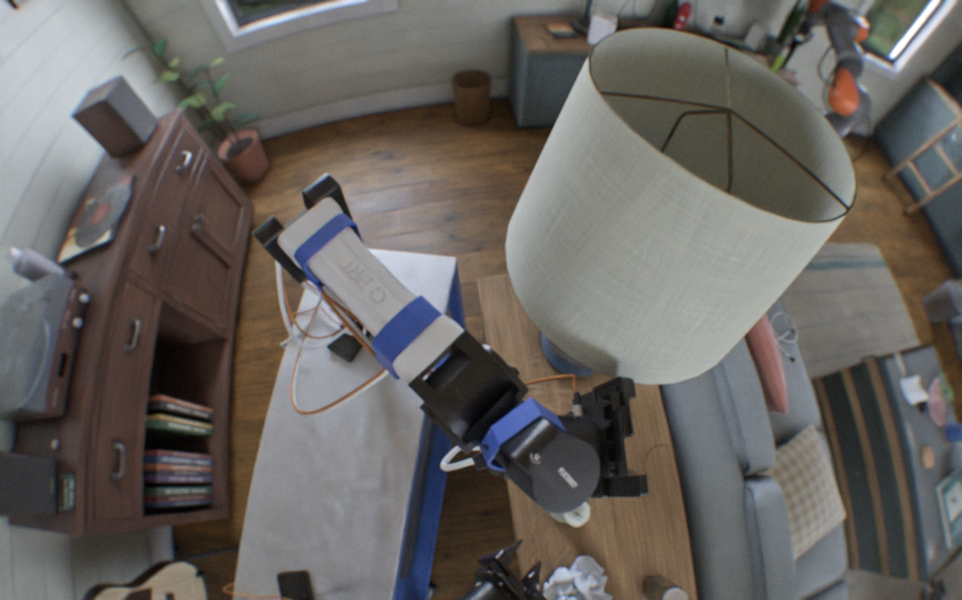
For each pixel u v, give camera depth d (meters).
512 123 2.021
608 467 0.313
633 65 0.281
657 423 0.694
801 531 0.812
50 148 0.769
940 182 1.647
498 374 0.287
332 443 0.659
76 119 0.765
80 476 0.636
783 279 0.221
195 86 1.280
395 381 0.696
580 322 0.334
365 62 1.732
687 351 0.308
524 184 1.854
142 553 1.110
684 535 0.624
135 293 0.928
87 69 0.843
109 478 0.742
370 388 0.692
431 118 2.045
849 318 1.607
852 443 1.229
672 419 0.713
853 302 1.641
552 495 0.236
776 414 1.018
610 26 1.330
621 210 0.225
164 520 0.919
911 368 1.035
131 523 0.782
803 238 0.179
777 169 0.293
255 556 0.588
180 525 1.315
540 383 0.722
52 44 0.634
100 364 0.770
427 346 0.280
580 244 0.275
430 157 1.928
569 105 0.242
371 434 0.665
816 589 0.847
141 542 1.123
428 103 2.087
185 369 1.426
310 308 0.746
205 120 1.773
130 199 0.909
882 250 1.789
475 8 1.512
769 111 0.260
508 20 1.600
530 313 0.392
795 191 0.277
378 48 1.661
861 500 1.158
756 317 0.278
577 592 0.582
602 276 0.277
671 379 0.364
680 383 0.711
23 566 0.581
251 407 1.492
